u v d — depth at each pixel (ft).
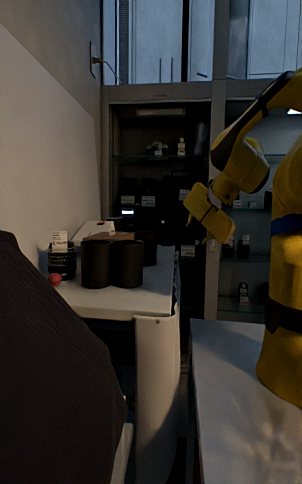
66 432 0.934
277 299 1.470
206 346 1.923
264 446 1.130
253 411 1.322
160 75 15.049
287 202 1.314
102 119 4.426
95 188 3.944
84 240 2.240
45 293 1.364
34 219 2.237
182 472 4.371
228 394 1.438
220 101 4.141
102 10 4.254
